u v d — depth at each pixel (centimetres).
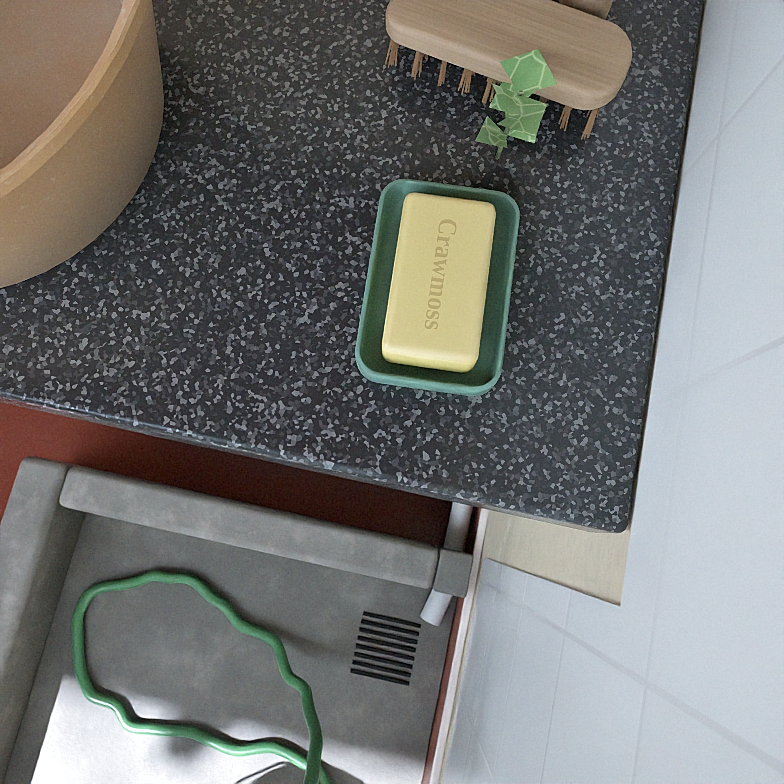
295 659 99.0
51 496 93.4
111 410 39.1
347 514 106.8
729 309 31.2
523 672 55.4
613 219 41.7
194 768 96.0
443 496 39.7
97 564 101.6
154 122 40.0
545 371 39.7
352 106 43.2
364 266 41.0
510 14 39.5
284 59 43.8
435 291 37.1
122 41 28.6
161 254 41.1
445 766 85.1
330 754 96.4
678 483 32.8
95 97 28.5
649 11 44.7
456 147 42.6
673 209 43.0
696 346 34.2
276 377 39.6
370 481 41.0
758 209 30.5
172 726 96.0
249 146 42.5
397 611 100.4
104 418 39.3
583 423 39.1
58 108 42.5
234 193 41.9
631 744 31.7
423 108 43.2
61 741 96.6
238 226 41.5
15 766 95.9
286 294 40.6
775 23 33.0
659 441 36.4
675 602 30.3
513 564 70.2
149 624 99.9
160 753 96.3
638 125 43.0
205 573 101.4
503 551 77.7
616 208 41.8
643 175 42.3
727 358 30.4
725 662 25.1
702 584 28.2
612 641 37.0
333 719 97.4
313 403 39.3
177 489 94.4
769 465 25.0
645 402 40.5
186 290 40.6
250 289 40.6
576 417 39.2
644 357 39.9
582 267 41.0
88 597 99.1
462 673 88.7
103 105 31.4
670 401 36.1
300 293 40.6
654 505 35.2
